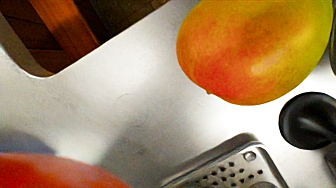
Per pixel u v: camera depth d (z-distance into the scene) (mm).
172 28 227
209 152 263
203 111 249
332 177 262
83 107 257
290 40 118
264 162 254
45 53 485
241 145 254
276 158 260
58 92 254
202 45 134
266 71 123
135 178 278
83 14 852
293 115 235
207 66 135
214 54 129
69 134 267
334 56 154
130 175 278
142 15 1133
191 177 247
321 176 262
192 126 255
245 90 134
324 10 122
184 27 154
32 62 276
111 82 247
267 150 233
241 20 120
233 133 254
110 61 240
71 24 544
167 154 267
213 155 263
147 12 1128
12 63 248
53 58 504
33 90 255
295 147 249
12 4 468
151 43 233
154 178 277
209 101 246
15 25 443
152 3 1115
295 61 124
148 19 226
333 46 149
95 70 244
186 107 249
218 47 127
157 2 1112
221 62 128
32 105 260
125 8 1129
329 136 201
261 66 122
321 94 230
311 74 231
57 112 260
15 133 271
